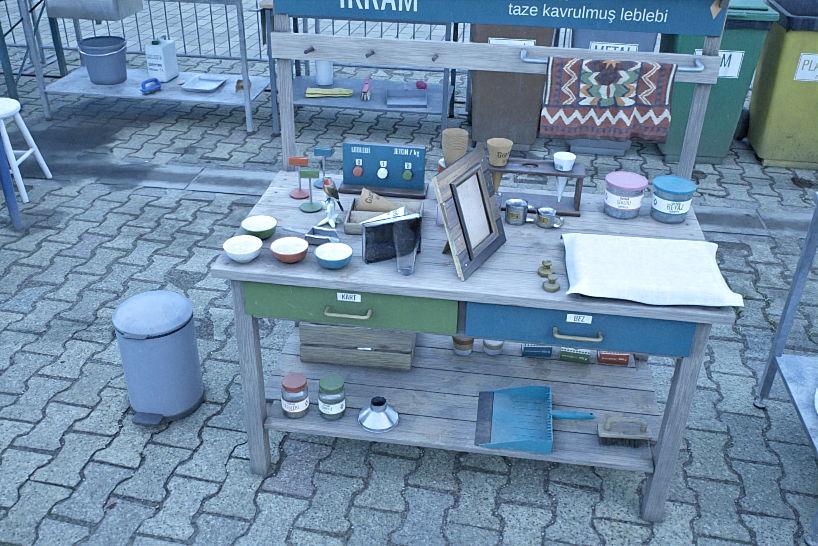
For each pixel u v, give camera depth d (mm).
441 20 2228
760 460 2483
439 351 2616
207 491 2326
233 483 2356
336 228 2201
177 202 4030
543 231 2209
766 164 4585
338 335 2477
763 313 3228
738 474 2431
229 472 2396
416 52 2276
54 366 2830
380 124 5082
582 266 1944
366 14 2249
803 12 4574
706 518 2273
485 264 2041
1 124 3845
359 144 2350
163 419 2573
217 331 3041
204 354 2909
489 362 2568
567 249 2070
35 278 3353
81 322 3080
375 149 2351
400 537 2192
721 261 3599
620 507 2303
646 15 2144
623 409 2377
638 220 2281
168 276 3391
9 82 5064
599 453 2211
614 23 2166
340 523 2232
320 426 2286
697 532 2228
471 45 2243
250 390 2221
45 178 4264
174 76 5173
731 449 2524
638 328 1922
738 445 2540
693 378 1989
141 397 2537
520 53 2235
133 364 2473
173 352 2471
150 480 2360
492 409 2358
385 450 2490
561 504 2309
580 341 1965
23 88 5585
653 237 2190
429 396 2413
